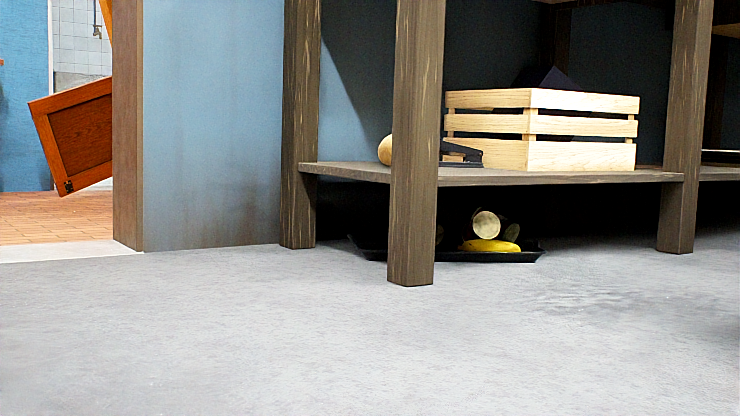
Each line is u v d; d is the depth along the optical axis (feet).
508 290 4.709
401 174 4.684
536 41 7.775
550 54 7.509
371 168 5.400
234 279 4.757
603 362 3.274
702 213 9.387
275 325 3.696
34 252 5.431
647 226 8.388
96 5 17.879
